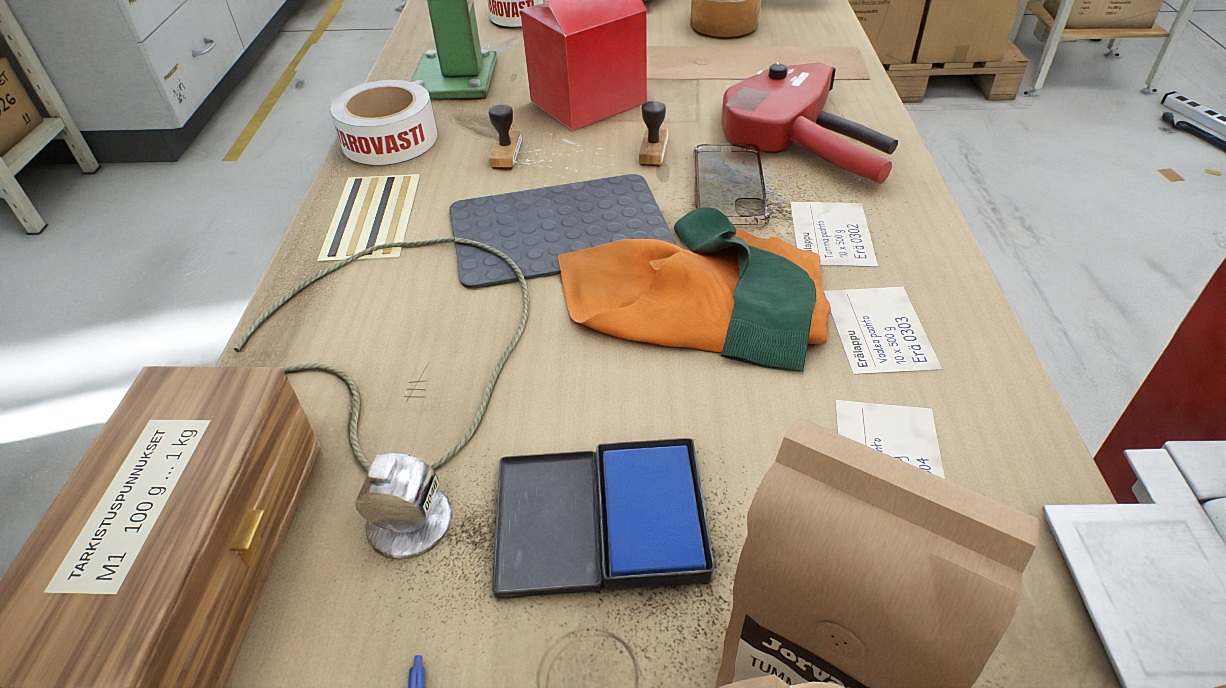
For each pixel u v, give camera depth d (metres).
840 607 0.312
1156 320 1.911
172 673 0.413
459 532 0.538
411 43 1.125
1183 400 0.846
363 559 0.525
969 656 0.292
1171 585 0.485
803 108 0.878
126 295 2.071
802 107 0.878
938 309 0.691
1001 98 2.723
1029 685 0.455
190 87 2.522
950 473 0.564
